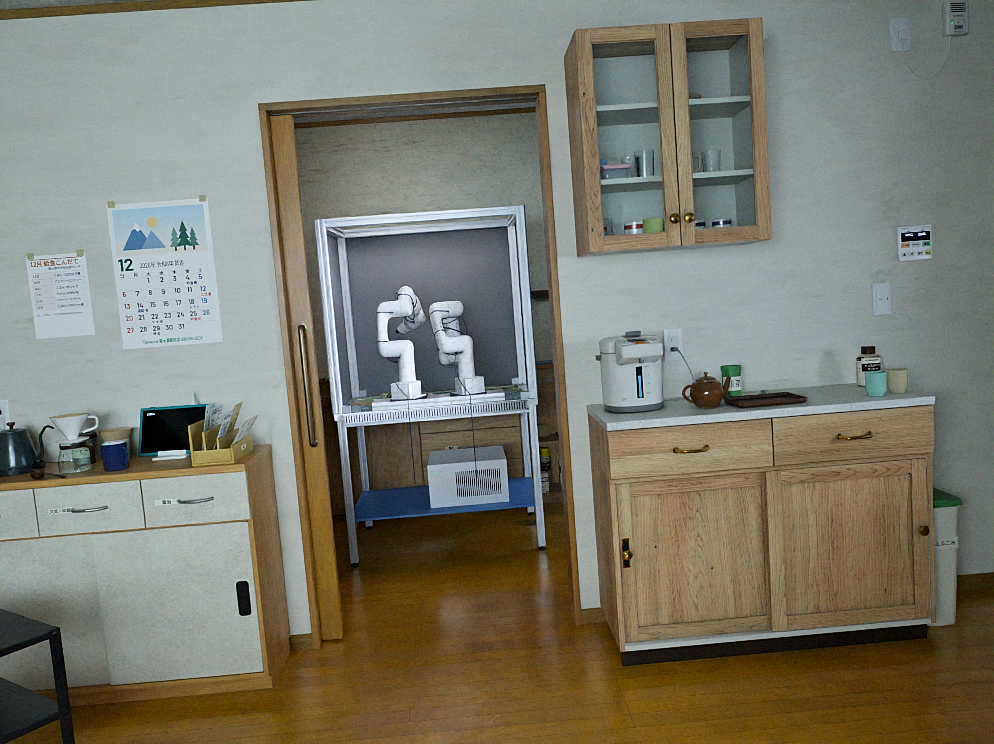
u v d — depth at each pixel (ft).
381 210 16.556
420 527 15.394
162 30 9.548
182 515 8.885
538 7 9.703
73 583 9.023
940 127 10.036
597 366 10.131
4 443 9.206
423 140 16.462
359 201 16.521
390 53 9.680
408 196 16.552
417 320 14.049
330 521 10.327
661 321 10.113
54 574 9.005
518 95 9.850
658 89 8.834
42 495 8.801
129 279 9.790
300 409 10.180
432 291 15.286
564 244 9.975
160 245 9.768
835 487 8.996
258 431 10.029
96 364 9.872
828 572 9.083
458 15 9.673
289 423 10.036
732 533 9.056
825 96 9.942
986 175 10.115
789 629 9.099
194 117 9.654
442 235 15.201
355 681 9.311
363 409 13.444
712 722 7.888
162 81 9.601
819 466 8.930
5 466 9.170
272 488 9.946
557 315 10.012
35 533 8.836
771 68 9.884
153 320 9.846
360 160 16.447
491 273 15.310
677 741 7.609
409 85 9.724
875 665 8.767
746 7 9.805
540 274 16.810
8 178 9.629
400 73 9.706
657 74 8.818
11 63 9.512
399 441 16.066
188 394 9.951
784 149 9.981
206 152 9.697
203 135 9.677
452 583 12.256
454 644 10.101
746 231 9.003
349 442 16.026
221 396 9.970
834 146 10.003
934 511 9.394
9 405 9.873
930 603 9.133
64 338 9.827
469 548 13.890
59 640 6.831
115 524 8.864
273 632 9.476
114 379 9.897
